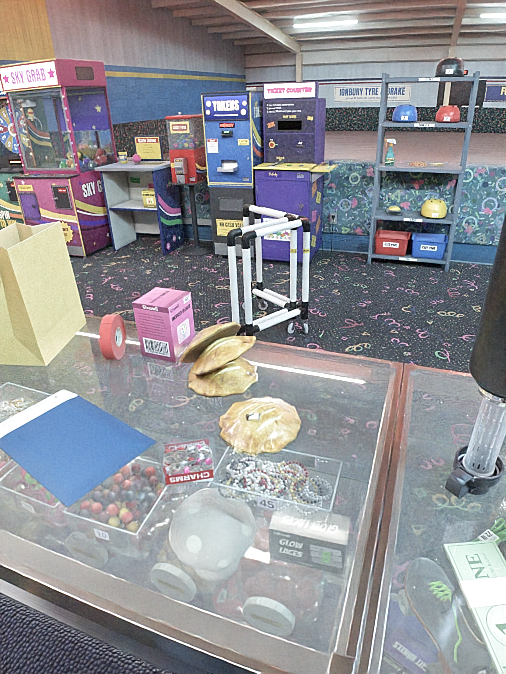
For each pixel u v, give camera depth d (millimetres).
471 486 598
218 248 4461
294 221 2639
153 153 4667
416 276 3932
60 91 4032
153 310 902
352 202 4316
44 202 4503
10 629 384
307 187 3820
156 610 489
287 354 982
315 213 4169
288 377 2593
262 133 4062
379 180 4102
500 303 468
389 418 762
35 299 915
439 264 4189
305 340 2973
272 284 3865
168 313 889
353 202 4313
